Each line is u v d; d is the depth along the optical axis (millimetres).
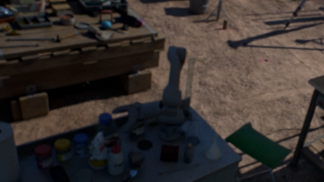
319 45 5088
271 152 2495
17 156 1474
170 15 4762
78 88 3172
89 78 3026
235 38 4672
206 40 4455
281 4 5997
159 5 4920
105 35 2927
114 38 2970
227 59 4215
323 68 4580
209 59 4124
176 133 1902
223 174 1871
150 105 1596
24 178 1521
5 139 1373
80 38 2855
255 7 5639
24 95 2739
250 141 2537
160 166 1737
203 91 3621
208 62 4069
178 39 4318
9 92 2664
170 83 1557
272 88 3950
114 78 3443
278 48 4729
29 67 2622
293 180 2953
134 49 3113
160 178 1681
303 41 5070
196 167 1783
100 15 3066
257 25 5137
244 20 5169
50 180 1542
